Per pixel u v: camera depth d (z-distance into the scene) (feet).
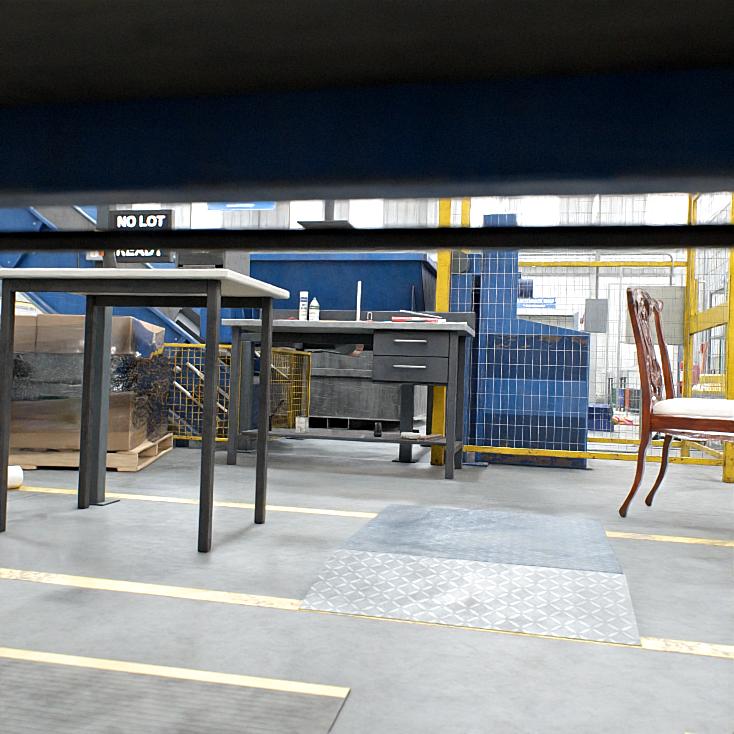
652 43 1.271
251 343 17.461
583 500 12.001
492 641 5.376
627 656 5.172
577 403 16.372
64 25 1.280
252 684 4.450
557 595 6.105
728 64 1.343
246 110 1.582
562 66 1.376
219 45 1.338
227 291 8.878
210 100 1.602
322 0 1.164
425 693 4.450
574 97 1.431
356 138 1.526
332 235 1.575
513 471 15.524
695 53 1.303
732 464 14.855
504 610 5.879
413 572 6.538
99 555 7.432
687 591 6.871
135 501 10.505
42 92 1.599
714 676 4.868
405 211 75.840
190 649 5.019
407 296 17.147
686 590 6.903
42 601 5.927
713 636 5.651
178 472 13.611
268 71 1.446
